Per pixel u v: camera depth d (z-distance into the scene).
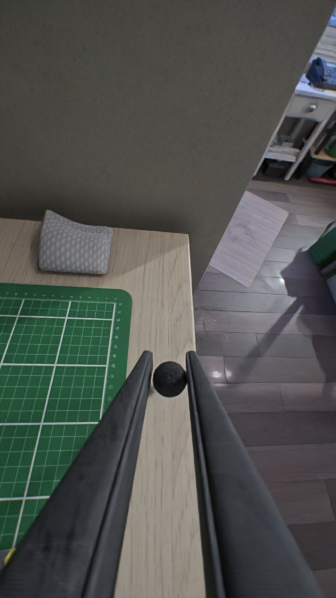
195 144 0.209
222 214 0.292
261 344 1.022
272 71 0.161
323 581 0.666
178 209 0.284
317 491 0.776
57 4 0.132
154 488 0.159
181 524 0.152
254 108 0.182
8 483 0.147
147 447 0.171
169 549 0.145
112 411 0.054
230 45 0.149
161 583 0.137
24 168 0.231
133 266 0.251
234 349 0.992
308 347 1.047
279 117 0.188
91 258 0.224
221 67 0.159
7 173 0.236
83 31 0.142
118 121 0.191
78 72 0.161
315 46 0.149
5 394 0.172
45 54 0.152
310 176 1.785
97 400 0.179
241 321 1.066
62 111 0.184
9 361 0.184
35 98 0.175
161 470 0.165
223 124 0.194
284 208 1.548
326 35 1.253
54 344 0.195
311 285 1.237
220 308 1.085
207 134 0.201
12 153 0.216
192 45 0.149
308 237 1.434
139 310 0.225
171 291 0.242
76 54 0.152
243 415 0.865
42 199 0.268
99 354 0.196
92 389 0.182
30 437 0.161
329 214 1.588
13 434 0.161
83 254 0.222
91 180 0.245
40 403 0.172
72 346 0.196
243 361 0.971
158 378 0.076
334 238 1.177
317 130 1.399
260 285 1.188
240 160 0.224
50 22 0.138
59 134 0.200
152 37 0.145
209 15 0.136
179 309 0.232
